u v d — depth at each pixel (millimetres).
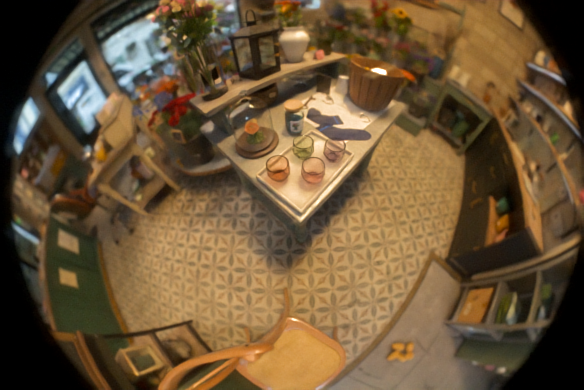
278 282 969
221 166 1089
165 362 294
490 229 575
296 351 419
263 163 527
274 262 1039
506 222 464
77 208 460
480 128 1042
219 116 526
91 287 467
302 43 544
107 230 1086
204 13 225
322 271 1000
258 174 479
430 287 842
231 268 1013
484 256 554
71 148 870
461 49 787
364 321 794
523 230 251
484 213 690
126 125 650
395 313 791
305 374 352
